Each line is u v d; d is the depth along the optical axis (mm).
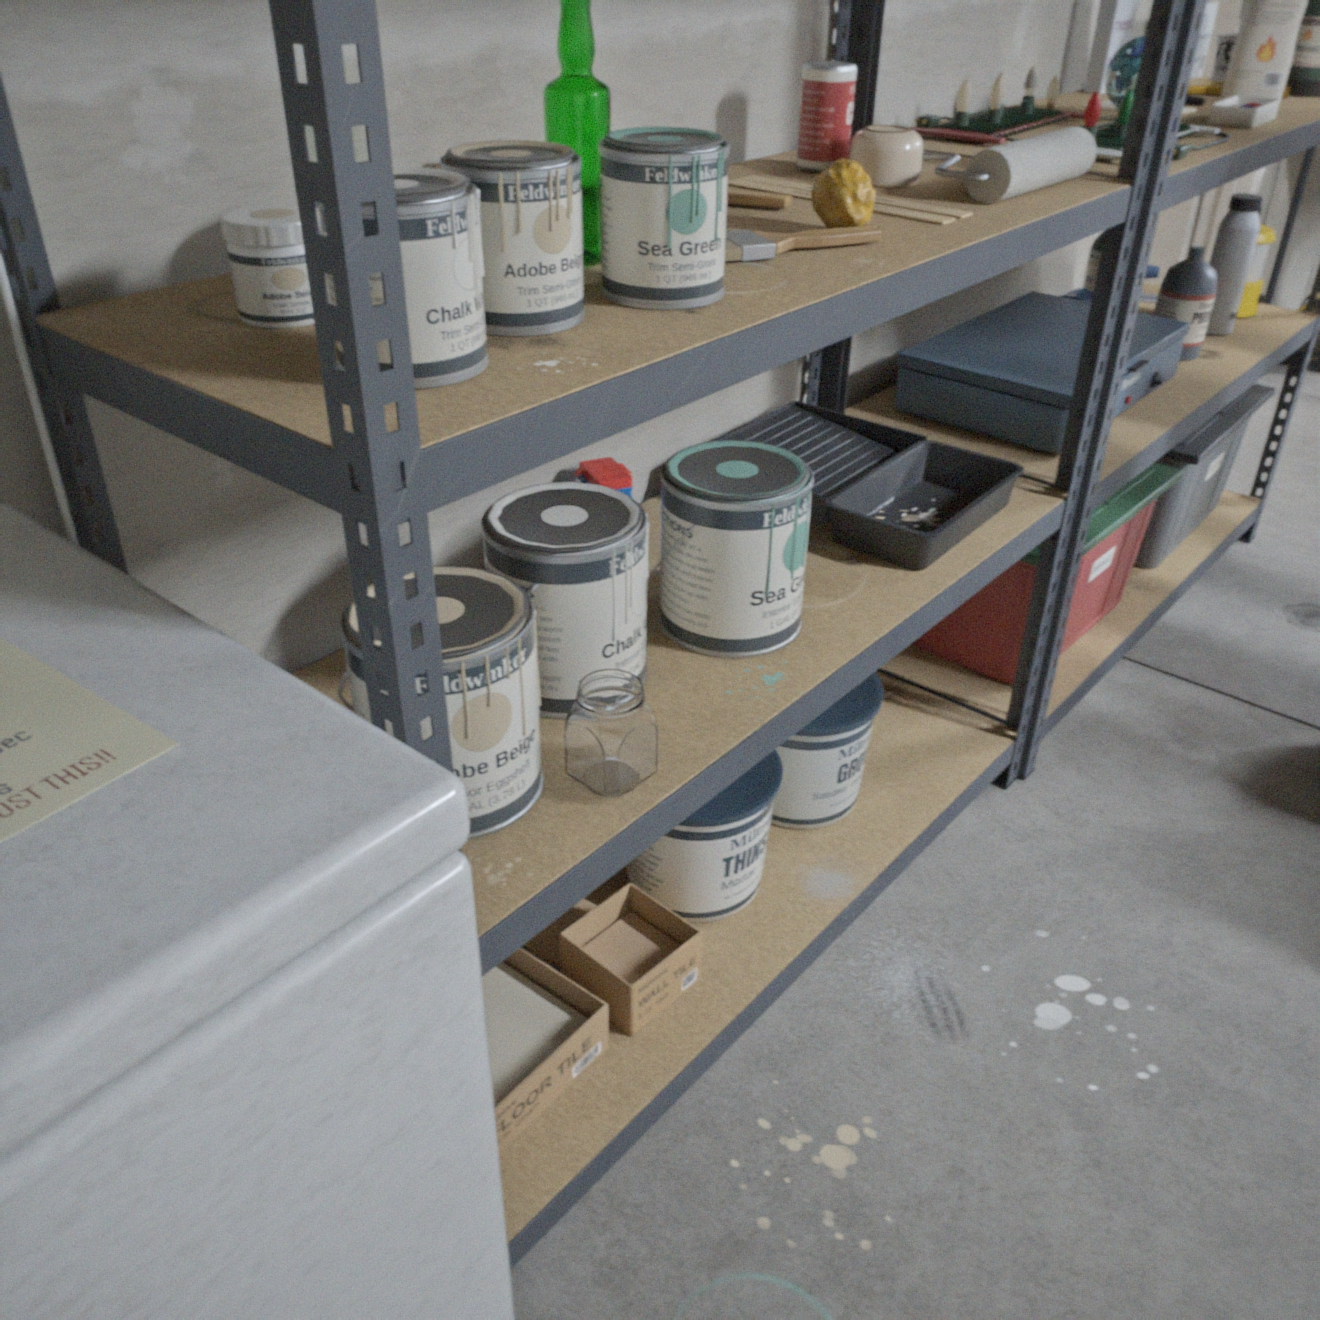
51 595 817
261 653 1282
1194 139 1786
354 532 750
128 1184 568
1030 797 1972
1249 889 1793
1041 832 1898
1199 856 1854
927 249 1186
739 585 1288
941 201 1383
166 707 706
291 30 598
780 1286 1267
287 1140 648
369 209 761
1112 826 1912
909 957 1668
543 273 910
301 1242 690
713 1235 1315
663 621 1378
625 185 953
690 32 1451
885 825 1754
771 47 1577
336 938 633
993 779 1919
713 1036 1423
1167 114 1460
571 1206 1278
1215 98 2186
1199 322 2202
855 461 1721
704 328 955
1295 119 1974
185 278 1068
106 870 587
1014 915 1740
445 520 1423
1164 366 2074
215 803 631
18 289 950
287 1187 662
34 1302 549
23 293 927
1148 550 2421
